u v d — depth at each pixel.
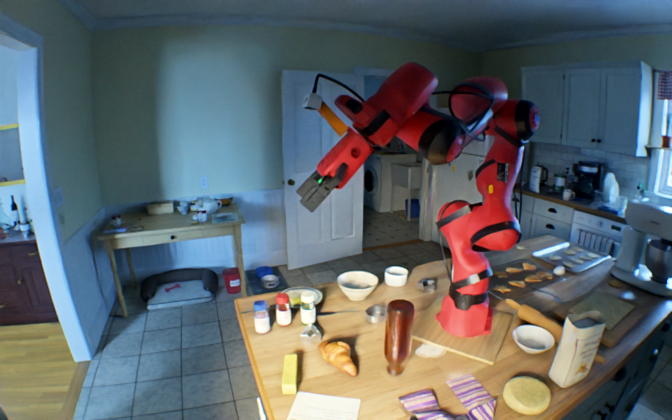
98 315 2.317
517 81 3.699
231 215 2.897
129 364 2.020
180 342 2.330
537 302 1.143
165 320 2.597
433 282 1.308
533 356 0.855
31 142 1.571
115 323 2.479
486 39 3.693
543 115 3.127
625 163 2.609
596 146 2.616
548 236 1.845
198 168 3.195
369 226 5.119
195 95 3.015
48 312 2.325
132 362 2.045
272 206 3.575
